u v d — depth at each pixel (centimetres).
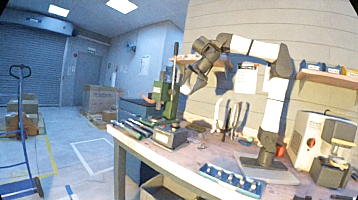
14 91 259.7
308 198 24.9
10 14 177.9
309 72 51.9
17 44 239.1
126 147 67.2
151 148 53.2
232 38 46.2
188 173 41.1
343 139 28.9
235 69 93.1
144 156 53.6
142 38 382.6
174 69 83.4
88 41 434.0
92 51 456.4
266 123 43.5
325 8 52.6
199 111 110.4
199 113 110.4
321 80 55.9
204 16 106.2
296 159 46.9
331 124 33.7
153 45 353.8
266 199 29.0
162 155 48.9
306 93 66.4
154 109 118.2
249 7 84.2
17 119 141.0
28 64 282.9
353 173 34.5
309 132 43.7
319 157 40.4
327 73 46.4
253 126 86.1
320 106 61.3
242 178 36.4
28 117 164.1
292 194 30.1
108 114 289.5
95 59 474.4
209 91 105.1
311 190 30.6
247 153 57.1
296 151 49.8
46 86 344.1
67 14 291.9
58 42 345.5
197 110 111.5
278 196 29.9
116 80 465.9
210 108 104.8
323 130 39.1
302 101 68.1
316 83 62.5
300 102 68.7
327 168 31.3
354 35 42.9
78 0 233.3
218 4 98.3
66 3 237.5
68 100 418.5
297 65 69.0
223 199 34.2
